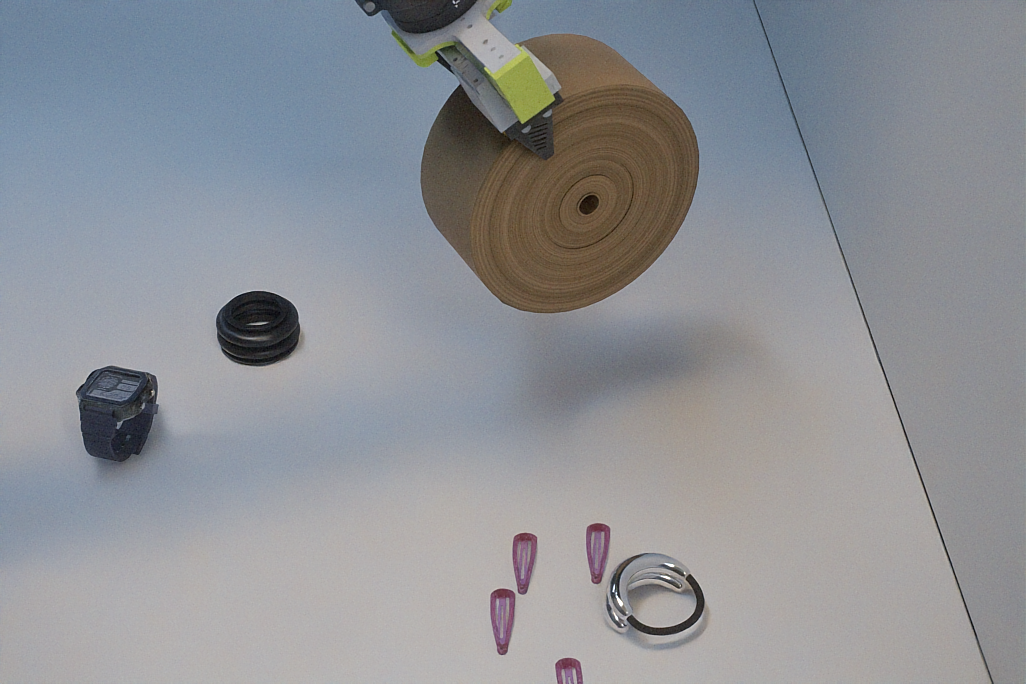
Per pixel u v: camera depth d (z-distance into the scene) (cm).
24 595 97.9
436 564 99.8
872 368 113.8
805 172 132.2
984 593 93.8
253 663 94.0
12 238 125.4
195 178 131.6
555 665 93.7
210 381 112.7
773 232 126.0
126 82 142.9
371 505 103.6
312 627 96.0
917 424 105.9
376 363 114.2
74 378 112.9
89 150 134.7
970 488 95.7
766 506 103.6
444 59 97.7
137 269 122.4
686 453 107.3
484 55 86.2
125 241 125.1
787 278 121.6
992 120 89.6
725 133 136.7
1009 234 87.6
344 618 96.5
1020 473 87.2
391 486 104.9
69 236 125.5
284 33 149.4
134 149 134.8
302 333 116.7
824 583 98.6
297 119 138.3
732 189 130.4
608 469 106.1
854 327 117.2
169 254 123.8
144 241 125.1
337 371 113.5
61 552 100.5
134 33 149.4
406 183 131.0
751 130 137.0
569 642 95.2
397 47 147.5
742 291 120.4
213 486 104.9
